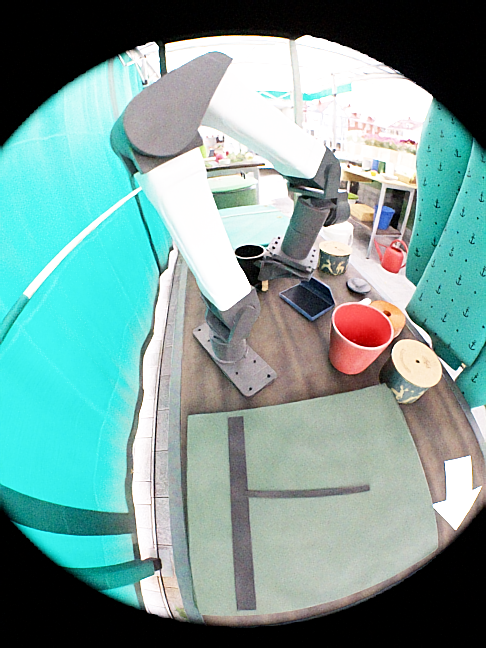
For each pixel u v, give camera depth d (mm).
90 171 707
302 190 302
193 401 358
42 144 384
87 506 440
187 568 175
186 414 342
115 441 756
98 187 791
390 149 1927
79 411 585
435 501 186
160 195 169
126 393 905
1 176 242
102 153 800
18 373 375
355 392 301
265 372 377
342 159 2607
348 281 539
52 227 533
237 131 179
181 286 604
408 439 237
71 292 635
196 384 381
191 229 210
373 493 199
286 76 2452
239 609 109
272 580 141
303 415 287
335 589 116
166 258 1990
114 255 958
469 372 285
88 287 757
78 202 657
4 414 296
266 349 425
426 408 297
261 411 297
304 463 241
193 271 268
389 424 258
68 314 591
